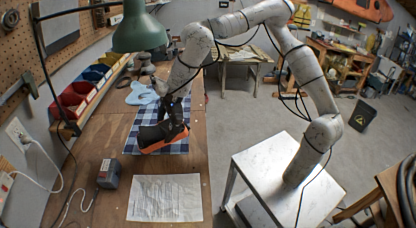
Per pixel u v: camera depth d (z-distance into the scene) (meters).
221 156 1.643
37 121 0.407
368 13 1.762
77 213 0.381
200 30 0.367
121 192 0.470
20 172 0.273
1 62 0.217
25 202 0.275
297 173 0.508
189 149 0.624
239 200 1.078
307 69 0.409
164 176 0.529
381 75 2.397
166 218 0.416
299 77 0.434
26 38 0.303
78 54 0.649
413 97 2.683
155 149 0.558
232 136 1.854
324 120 0.385
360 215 0.963
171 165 0.566
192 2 2.078
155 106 0.830
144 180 0.512
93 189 0.462
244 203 0.968
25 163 0.323
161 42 0.367
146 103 0.846
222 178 1.448
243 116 2.118
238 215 0.989
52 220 0.332
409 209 0.198
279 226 0.469
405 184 0.282
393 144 1.549
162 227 0.394
